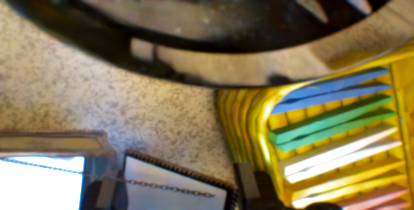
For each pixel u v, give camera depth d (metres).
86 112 0.290
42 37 0.272
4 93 0.275
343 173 0.344
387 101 0.331
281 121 0.324
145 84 0.296
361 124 0.330
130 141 0.303
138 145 0.305
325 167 0.332
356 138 0.337
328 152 0.329
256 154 0.258
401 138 0.355
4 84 0.273
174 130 0.309
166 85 0.299
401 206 0.360
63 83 0.282
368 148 0.339
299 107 0.313
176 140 0.311
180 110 0.306
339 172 0.347
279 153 0.330
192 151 0.317
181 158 0.316
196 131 0.313
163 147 0.310
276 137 0.316
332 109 0.332
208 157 0.321
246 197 0.220
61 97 0.284
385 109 0.341
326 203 0.208
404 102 0.346
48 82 0.279
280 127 0.325
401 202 0.362
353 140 0.335
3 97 0.275
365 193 0.360
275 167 0.333
